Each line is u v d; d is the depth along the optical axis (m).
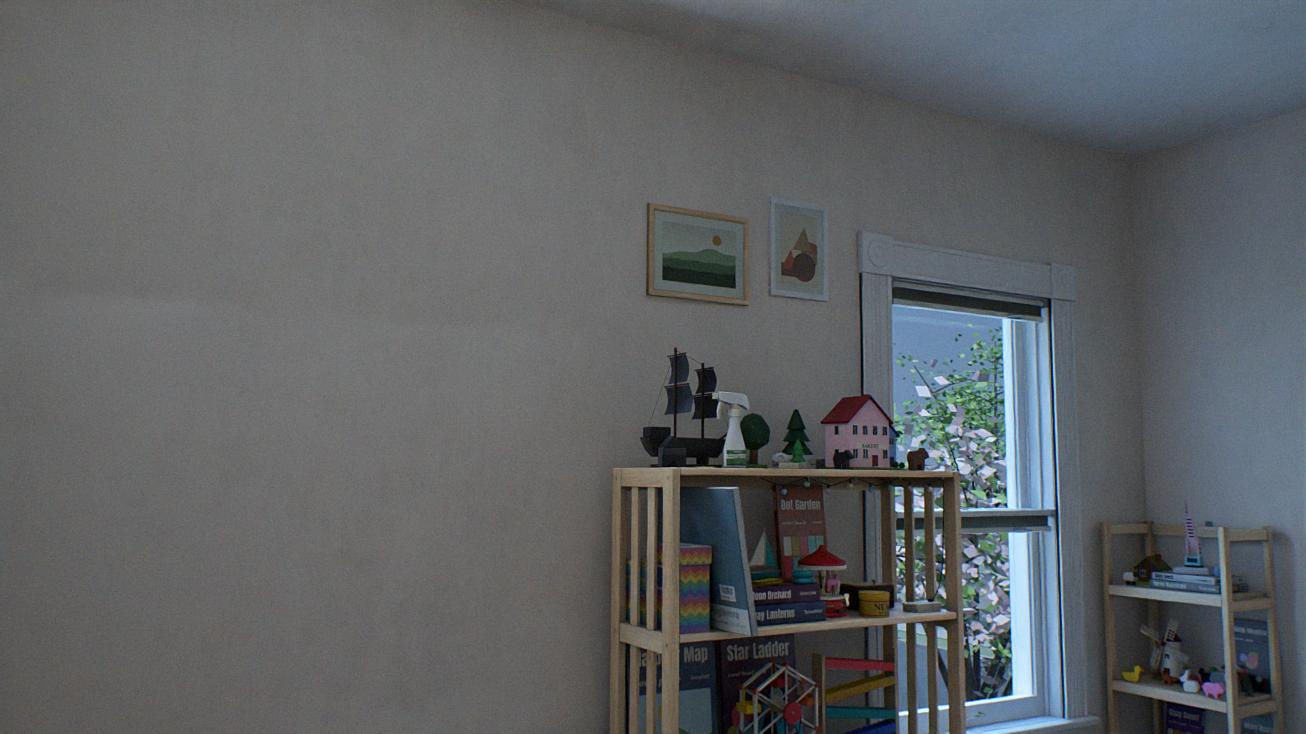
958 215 3.483
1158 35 2.884
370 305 2.445
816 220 3.152
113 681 2.108
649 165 2.877
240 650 2.234
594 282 2.755
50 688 2.052
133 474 2.161
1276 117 3.516
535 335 2.654
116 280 2.177
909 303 3.328
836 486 3.017
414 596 2.436
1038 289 3.628
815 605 2.627
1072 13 2.752
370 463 2.412
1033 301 3.630
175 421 2.210
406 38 2.551
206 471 2.232
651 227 2.842
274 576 2.283
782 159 3.119
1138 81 3.217
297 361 2.349
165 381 2.207
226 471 2.252
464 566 2.504
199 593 2.204
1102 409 3.773
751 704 2.690
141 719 2.127
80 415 2.121
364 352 2.428
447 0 2.615
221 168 2.304
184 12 2.294
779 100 3.134
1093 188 3.863
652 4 2.719
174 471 2.200
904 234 3.348
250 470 2.277
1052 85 3.256
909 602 2.850
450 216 2.567
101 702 2.094
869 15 2.774
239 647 2.234
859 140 3.286
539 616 2.590
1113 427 3.796
